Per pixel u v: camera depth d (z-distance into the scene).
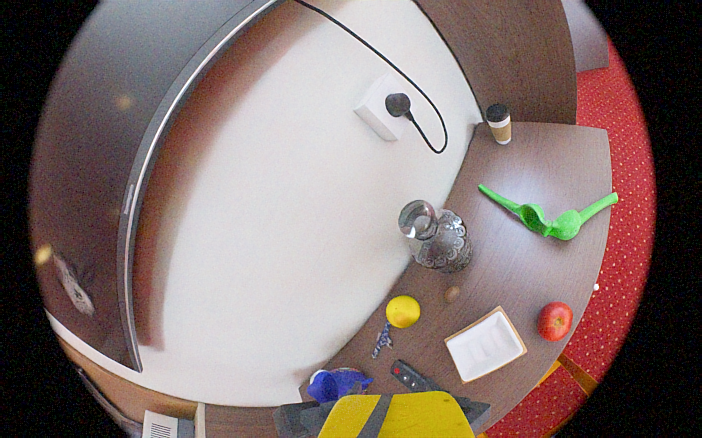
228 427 0.215
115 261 0.086
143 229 0.152
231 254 0.229
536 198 0.213
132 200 0.094
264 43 0.166
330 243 0.300
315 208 0.271
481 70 0.292
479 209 0.323
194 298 0.211
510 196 0.267
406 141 0.314
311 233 0.280
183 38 0.074
